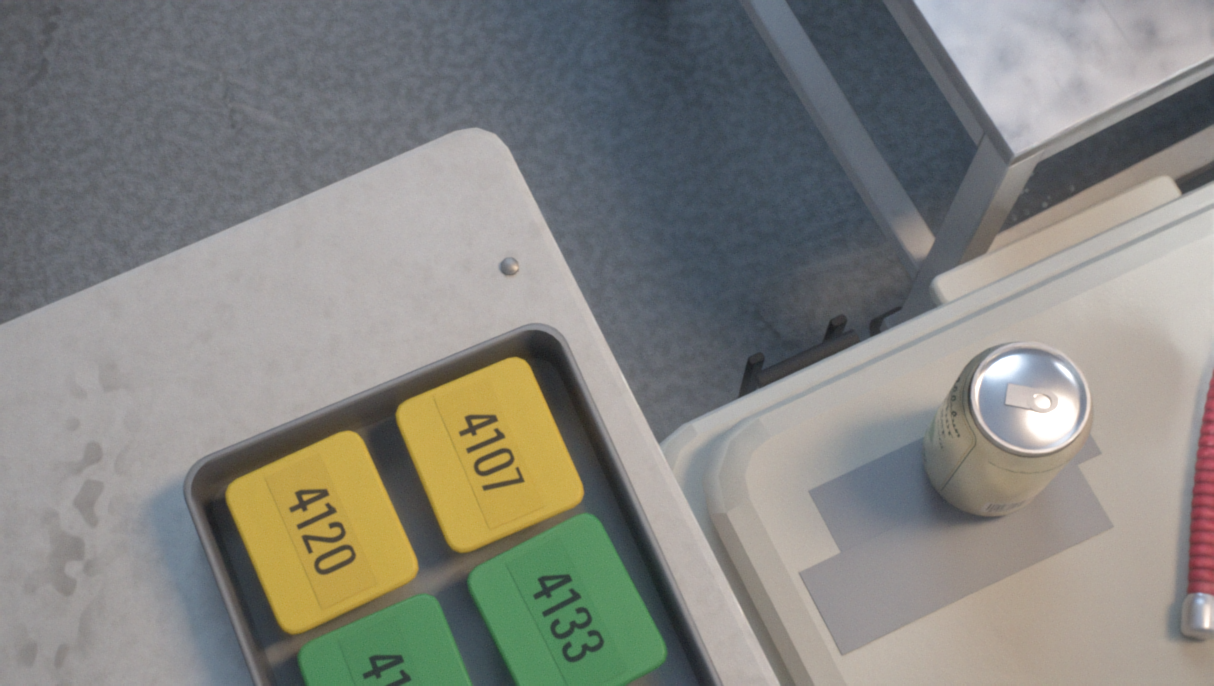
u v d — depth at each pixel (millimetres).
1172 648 989
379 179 707
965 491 967
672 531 665
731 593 660
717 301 1538
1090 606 996
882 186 1350
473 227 701
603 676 622
